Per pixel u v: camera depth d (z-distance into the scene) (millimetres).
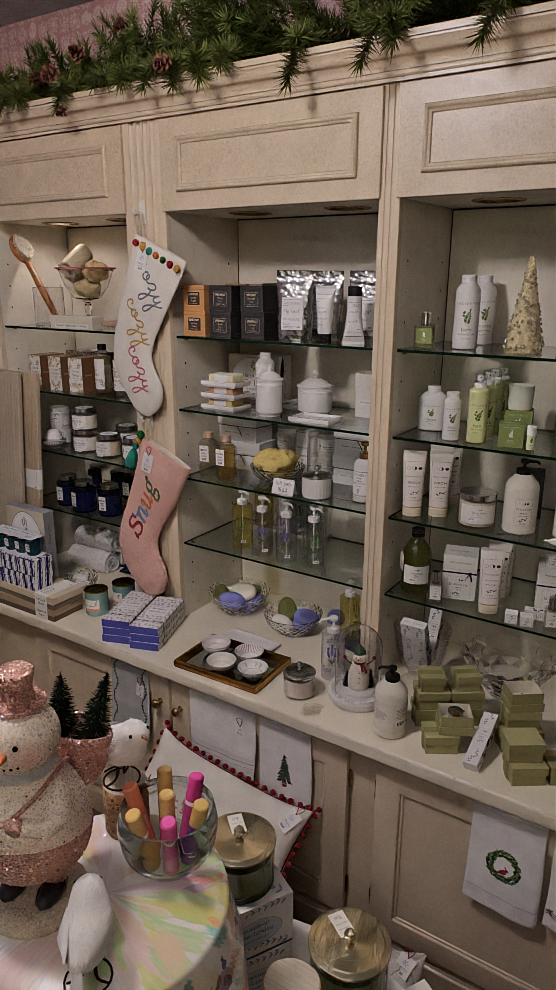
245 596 2407
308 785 1936
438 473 1852
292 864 2068
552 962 1668
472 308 1713
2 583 2462
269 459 2149
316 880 2024
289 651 2181
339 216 2091
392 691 1734
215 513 2449
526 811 1552
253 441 2293
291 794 1978
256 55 1743
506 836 1632
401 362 1800
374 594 1950
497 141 1489
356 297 1833
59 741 775
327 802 1923
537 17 1354
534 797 1572
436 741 1699
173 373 2154
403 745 1745
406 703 1753
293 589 2531
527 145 1460
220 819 1165
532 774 1595
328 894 2008
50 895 799
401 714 1748
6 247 2509
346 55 1573
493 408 1770
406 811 1795
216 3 1669
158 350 2155
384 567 1932
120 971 748
